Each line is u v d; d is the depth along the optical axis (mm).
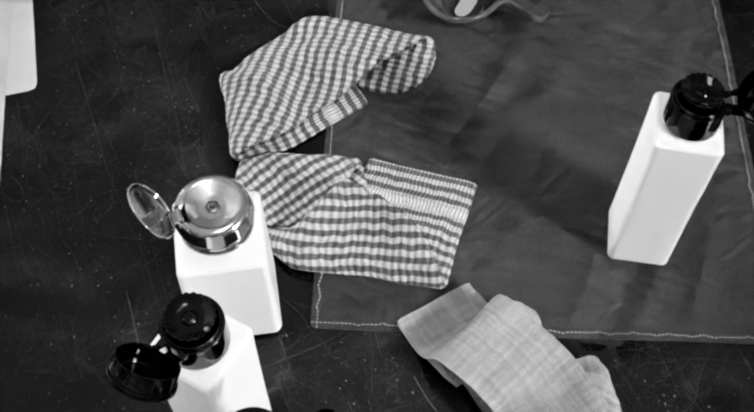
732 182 714
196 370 492
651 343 648
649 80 763
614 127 739
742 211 701
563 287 669
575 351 646
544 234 691
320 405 626
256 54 761
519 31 788
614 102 751
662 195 606
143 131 737
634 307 661
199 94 755
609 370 639
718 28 792
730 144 732
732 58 777
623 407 625
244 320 627
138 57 774
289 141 726
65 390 630
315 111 734
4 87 757
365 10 799
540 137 734
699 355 644
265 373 637
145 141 732
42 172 717
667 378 635
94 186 711
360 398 629
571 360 618
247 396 546
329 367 640
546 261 679
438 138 733
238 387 524
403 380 635
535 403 619
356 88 750
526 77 763
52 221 696
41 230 692
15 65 770
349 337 651
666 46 781
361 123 740
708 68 770
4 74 764
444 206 697
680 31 790
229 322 507
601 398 609
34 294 665
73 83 761
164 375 468
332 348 646
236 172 708
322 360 642
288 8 801
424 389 632
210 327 472
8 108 748
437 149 728
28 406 623
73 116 744
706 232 692
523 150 728
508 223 695
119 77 764
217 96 754
